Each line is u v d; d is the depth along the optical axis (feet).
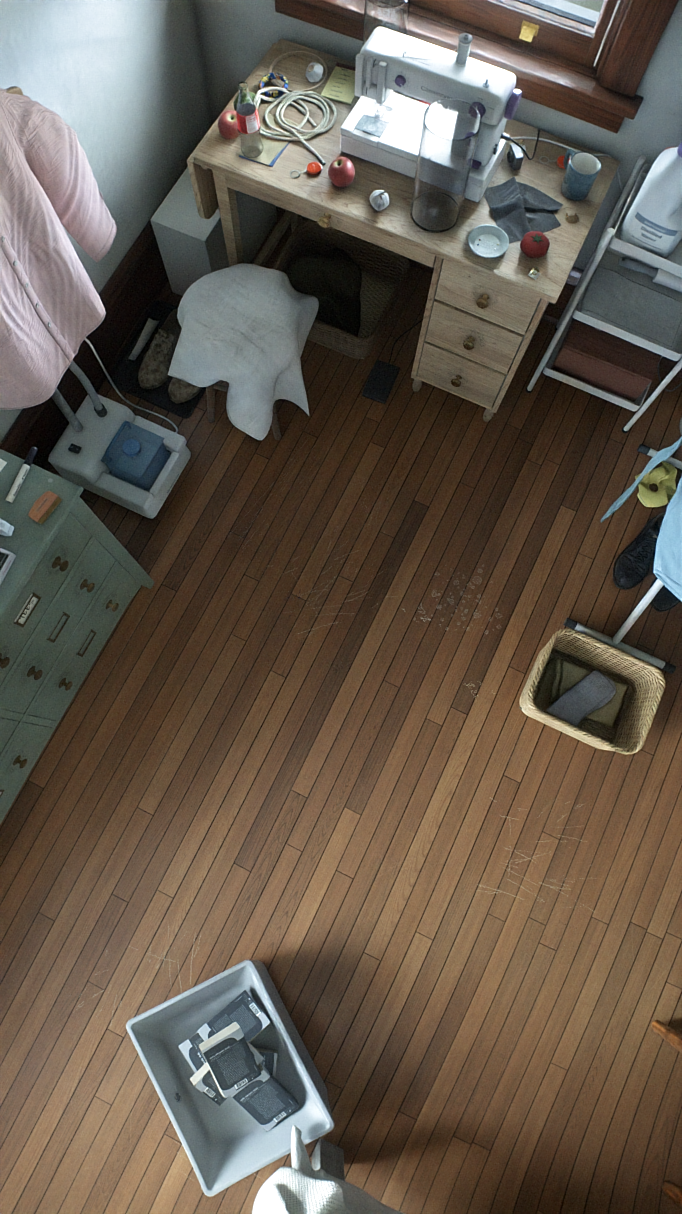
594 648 7.288
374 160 6.258
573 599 7.890
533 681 7.062
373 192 6.107
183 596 7.901
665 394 8.510
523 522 8.113
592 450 8.330
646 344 6.975
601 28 5.604
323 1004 6.894
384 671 7.693
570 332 7.699
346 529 8.095
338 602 7.883
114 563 6.708
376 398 8.452
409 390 8.524
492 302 6.502
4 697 5.872
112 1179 6.495
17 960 6.983
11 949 7.008
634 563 7.819
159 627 7.814
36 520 5.305
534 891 7.148
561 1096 6.667
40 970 6.961
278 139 6.373
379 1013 6.873
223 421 8.425
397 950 7.015
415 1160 6.534
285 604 7.879
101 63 6.145
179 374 7.146
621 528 8.094
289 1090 6.472
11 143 4.279
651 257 6.016
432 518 8.126
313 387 8.535
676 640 7.776
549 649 7.130
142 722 7.565
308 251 8.957
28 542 5.294
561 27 5.725
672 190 5.433
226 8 6.798
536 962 6.983
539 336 8.701
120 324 8.377
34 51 5.429
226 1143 6.300
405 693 7.635
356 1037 6.818
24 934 7.045
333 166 6.076
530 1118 6.621
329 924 7.076
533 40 5.913
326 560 8.004
